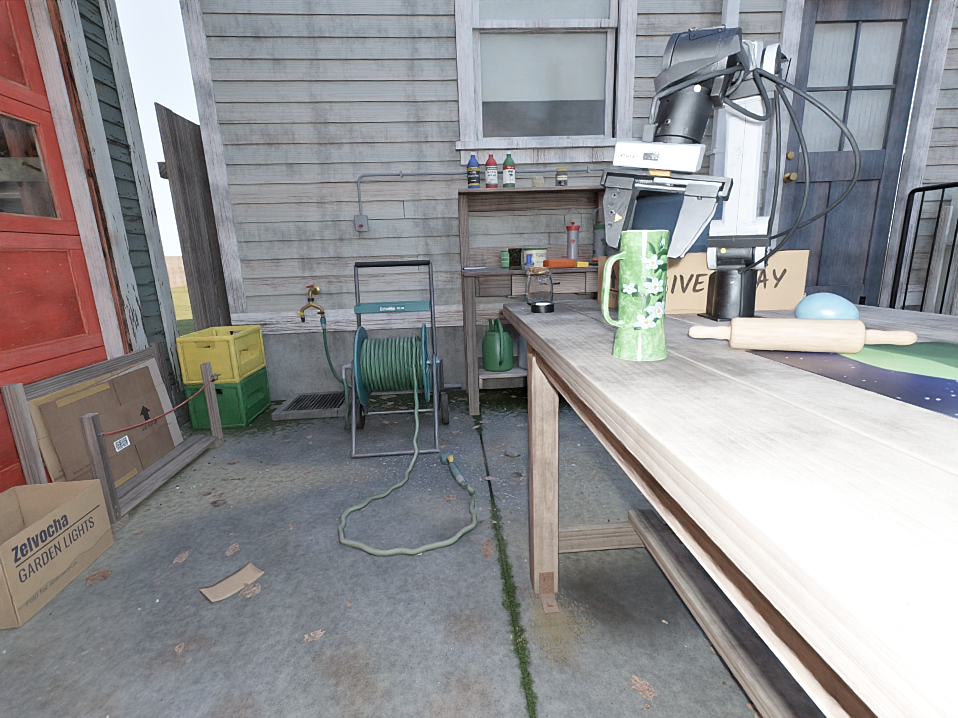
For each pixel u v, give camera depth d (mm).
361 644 1140
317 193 2895
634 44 2818
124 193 2357
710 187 519
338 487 1917
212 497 1876
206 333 2802
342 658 1103
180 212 2624
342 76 2763
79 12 2145
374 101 2805
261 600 1300
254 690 1033
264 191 2872
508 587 1313
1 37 1899
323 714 972
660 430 352
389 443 2348
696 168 481
